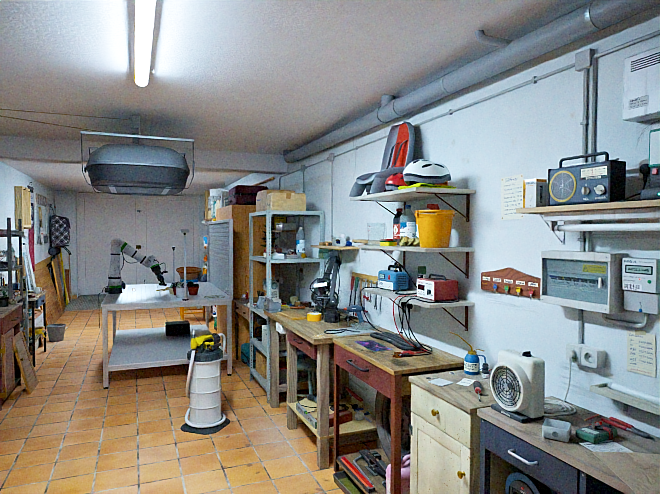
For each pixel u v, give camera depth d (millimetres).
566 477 1535
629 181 1760
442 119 2817
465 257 2636
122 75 2819
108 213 10866
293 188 5449
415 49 2409
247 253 5996
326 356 3155
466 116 2615
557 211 1794
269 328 4744
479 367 2434
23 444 3531
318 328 3444
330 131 4345
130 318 8749
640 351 1726
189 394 3848
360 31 2197
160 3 1932
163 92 3161
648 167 1625
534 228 2180
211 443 3554
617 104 1800
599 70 1868
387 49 2411
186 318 8764
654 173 1480
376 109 3294
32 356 6041
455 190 2493
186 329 6286
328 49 2415
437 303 2501
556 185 1844
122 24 2128
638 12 1641
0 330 4184
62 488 2922
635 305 1692
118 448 3467
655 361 1677
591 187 1713
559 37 1891
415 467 2356
